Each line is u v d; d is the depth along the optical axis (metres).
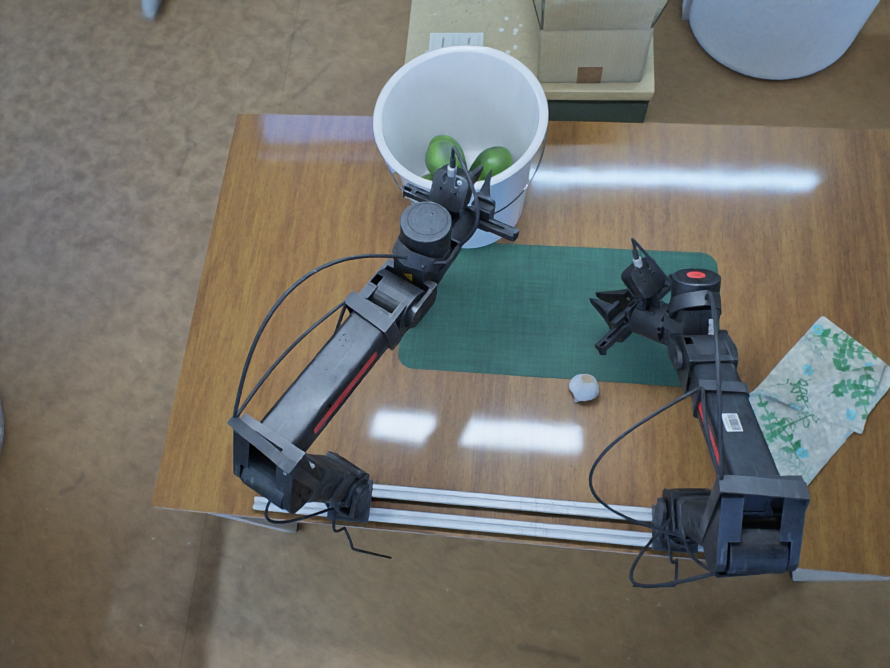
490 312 1.307
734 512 0.735
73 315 2.260
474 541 1.915
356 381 0.851
